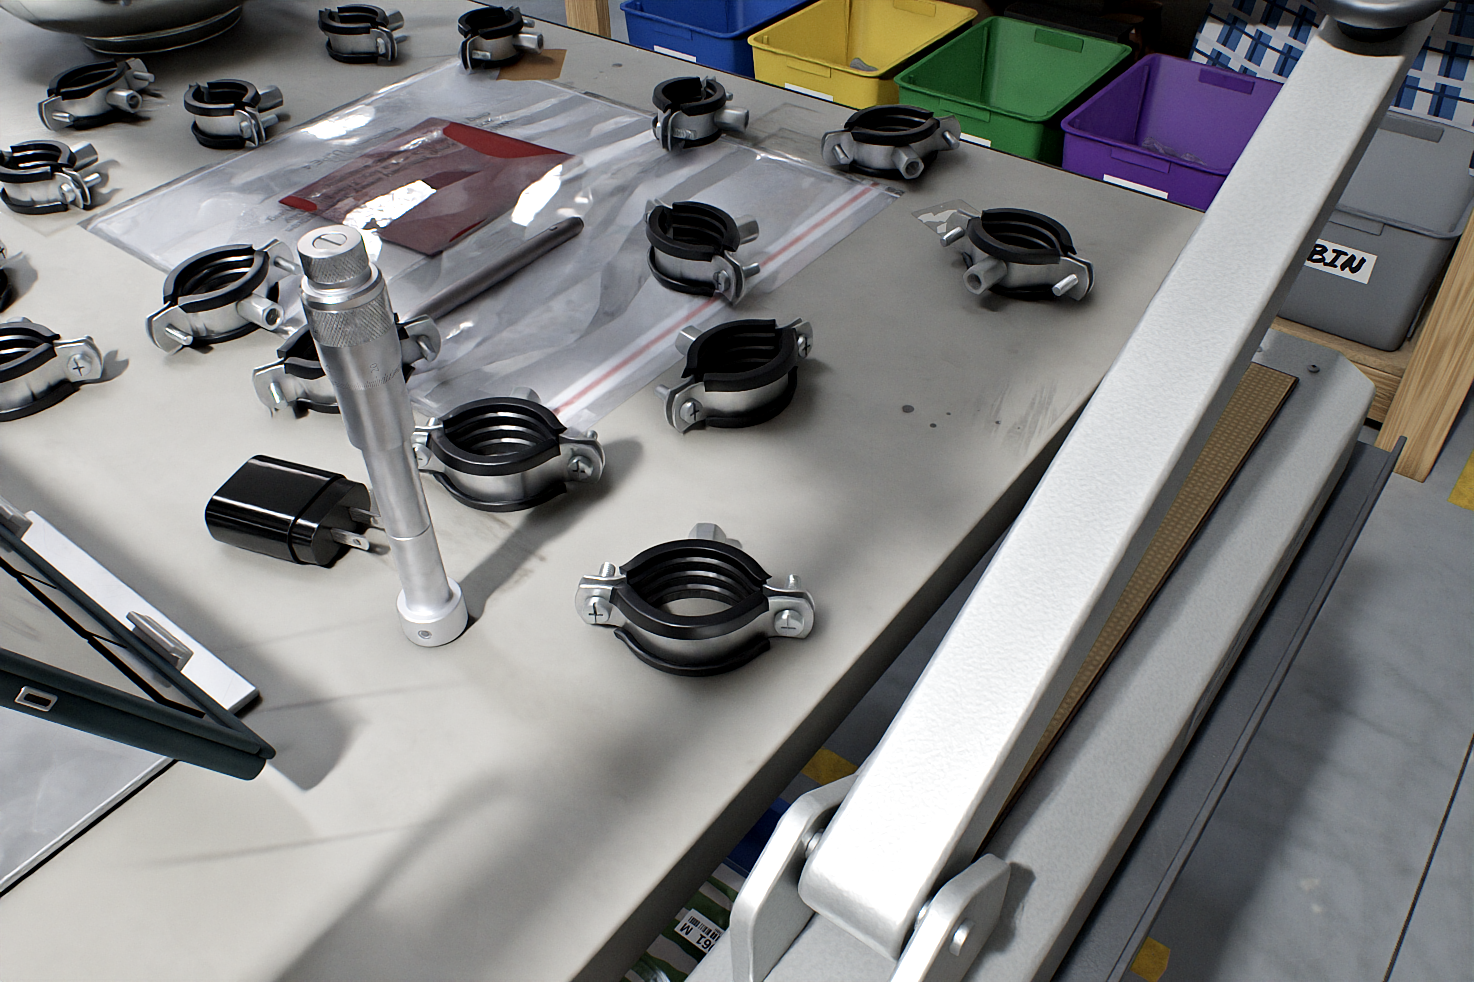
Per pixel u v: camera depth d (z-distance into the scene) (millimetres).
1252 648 527
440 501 499
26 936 353
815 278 625
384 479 388
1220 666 454
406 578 419
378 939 352
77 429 540
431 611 430
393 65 854
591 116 780
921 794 322
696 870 387
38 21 829
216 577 467
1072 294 598
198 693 381
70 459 524
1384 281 1759
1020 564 347
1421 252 1700
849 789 346
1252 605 471
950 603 1667
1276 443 524
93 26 824
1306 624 521
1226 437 522
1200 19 2637
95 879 368
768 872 320
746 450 520
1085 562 343
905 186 699
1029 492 529
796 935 355
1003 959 356
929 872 312
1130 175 1920
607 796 388
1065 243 595
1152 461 353
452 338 589
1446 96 1915
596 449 493
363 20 878
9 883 363
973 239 606
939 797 320
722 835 393
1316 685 1544
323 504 466
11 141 776
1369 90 405
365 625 447
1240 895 1324
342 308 340
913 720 333
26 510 499
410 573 417
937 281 620
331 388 537
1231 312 373
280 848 376
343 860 372
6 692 284
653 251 634
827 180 706
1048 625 336
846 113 777
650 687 422
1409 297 1751
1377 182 2037
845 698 438
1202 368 365
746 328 546
